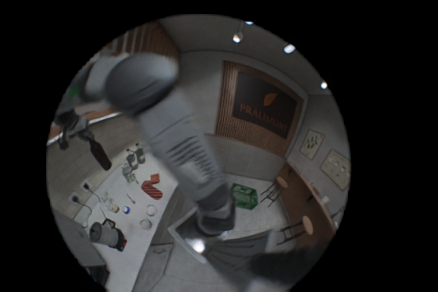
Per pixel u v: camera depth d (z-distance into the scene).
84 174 0.169
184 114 0.076
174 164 0.092
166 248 0.476
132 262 0.107
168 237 0.533
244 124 1.279
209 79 0.881
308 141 0.556
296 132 0.844
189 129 0.084
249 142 1.483
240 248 0.097
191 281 0.302
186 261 0.560
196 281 0.305
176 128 0.078
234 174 2.100
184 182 0.105
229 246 0.143
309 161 0.572
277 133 1.094
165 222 0.467
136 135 0.675
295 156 1.010
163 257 0.390
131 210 0.342
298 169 0.896
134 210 0.349
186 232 0.276
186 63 0.665
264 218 1.043
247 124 1.255
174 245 0.742
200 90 1.065
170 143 0.082
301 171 0.721
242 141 1.527
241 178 2.013
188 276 0.365
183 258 0.594
